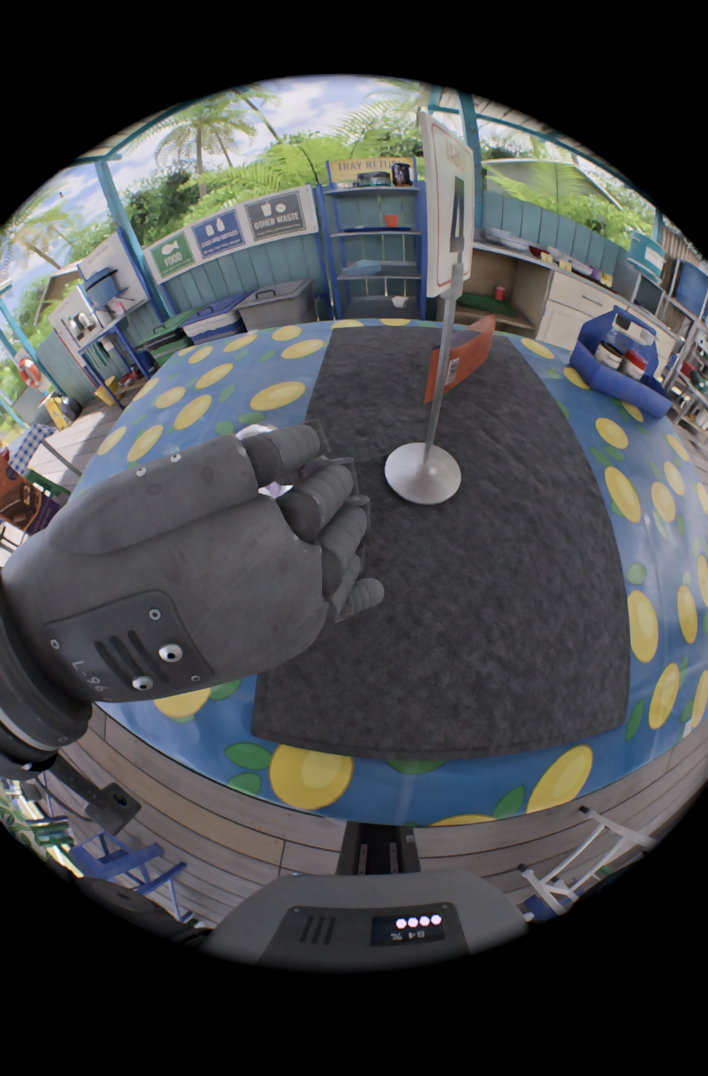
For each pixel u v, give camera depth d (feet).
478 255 3.054
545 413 0.860
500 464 0.770
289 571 0.216
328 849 1.581
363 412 0.939
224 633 0.194
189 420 1.124
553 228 1.774
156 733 0.519
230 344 1.507
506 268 3.084
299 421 0.985
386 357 1.116
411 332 1.242
